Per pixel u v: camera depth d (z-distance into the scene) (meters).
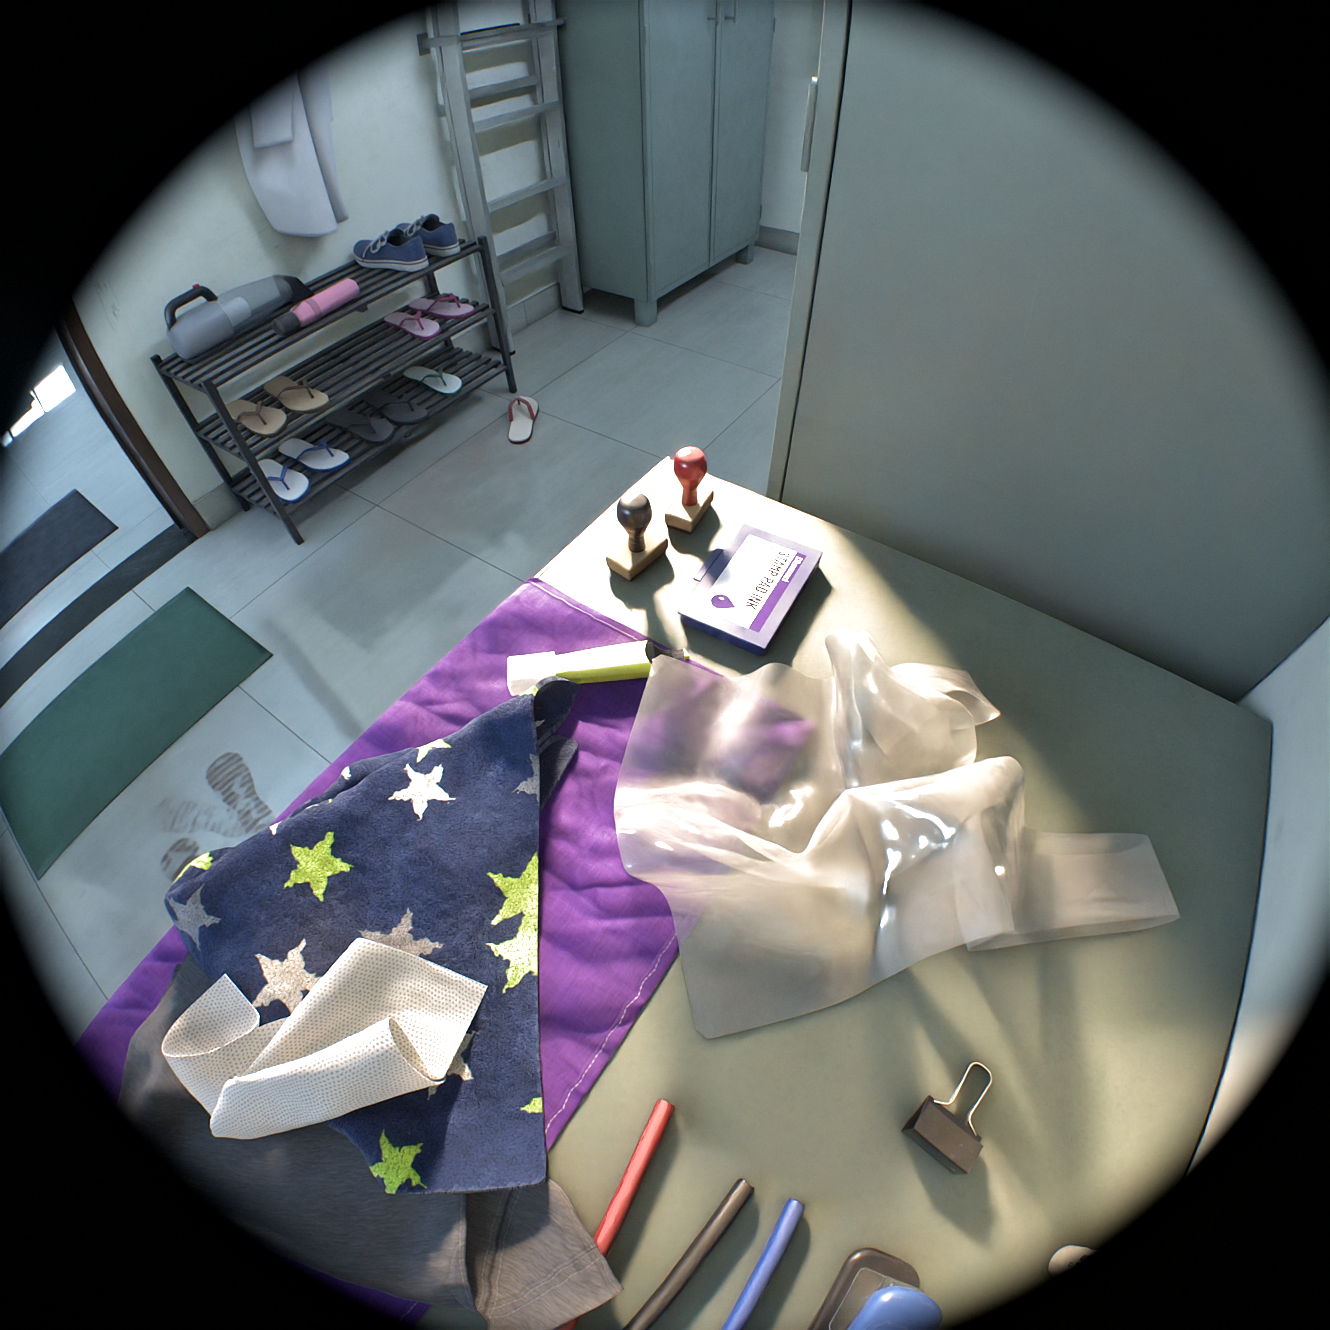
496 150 1.817
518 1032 0.300
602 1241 0.244
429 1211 0.249
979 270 0.380
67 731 1.256
